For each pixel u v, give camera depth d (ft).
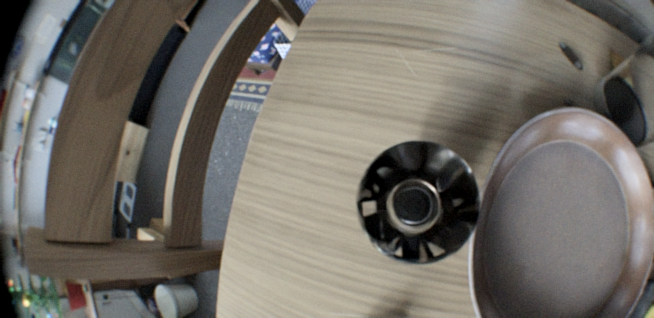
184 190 0.628
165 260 0.504
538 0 0.527
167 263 0.510
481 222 0.398
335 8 0.602
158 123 3.912
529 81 0.482
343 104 0.531
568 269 0.377
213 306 2.954
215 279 3.031
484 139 0.473
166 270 0.504
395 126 0.504
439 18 0.547
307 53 0.578
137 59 0.380
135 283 2.574
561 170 0.417
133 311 2.718
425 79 0.516
